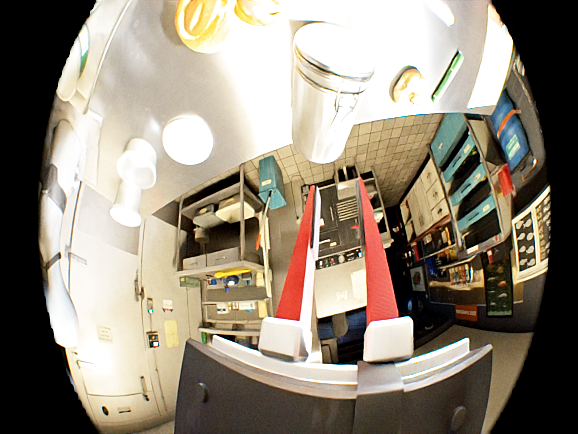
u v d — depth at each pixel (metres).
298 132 0.236
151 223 1.554
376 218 2.055
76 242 0.412
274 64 0.213
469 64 0.134
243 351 0.057
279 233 2.127
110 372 0.427
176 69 0.166
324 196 2.268
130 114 0.175
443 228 2.218
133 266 1.155
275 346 0.053
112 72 0.091
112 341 0.615
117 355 0.612
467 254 1.161
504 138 0.409
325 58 0.133
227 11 0.104
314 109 0.182
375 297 0.052
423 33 0.141
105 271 0.760
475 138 0.810
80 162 0.127
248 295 2.070
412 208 2.784
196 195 2.085
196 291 2.167
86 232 0.563
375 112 0.310
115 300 0.813
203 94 0.222
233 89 0.233
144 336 1.081
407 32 0.151
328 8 0.145
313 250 0.076
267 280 1.664
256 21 0.126
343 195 2.107
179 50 0.145
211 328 1.987
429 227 2.211
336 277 1.971
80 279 0.402
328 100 0.163
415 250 2.886
